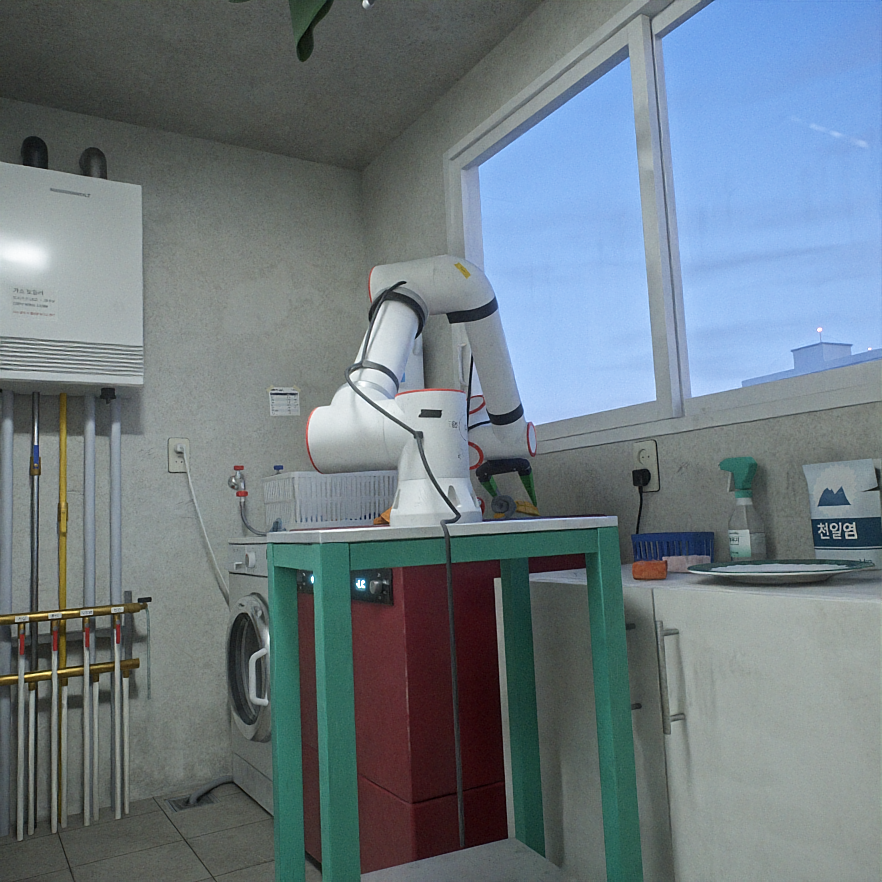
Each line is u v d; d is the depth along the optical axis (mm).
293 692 1261
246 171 3078
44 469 2592
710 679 1173
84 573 2565
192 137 2982
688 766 1206
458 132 2690
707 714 1176
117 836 2312
